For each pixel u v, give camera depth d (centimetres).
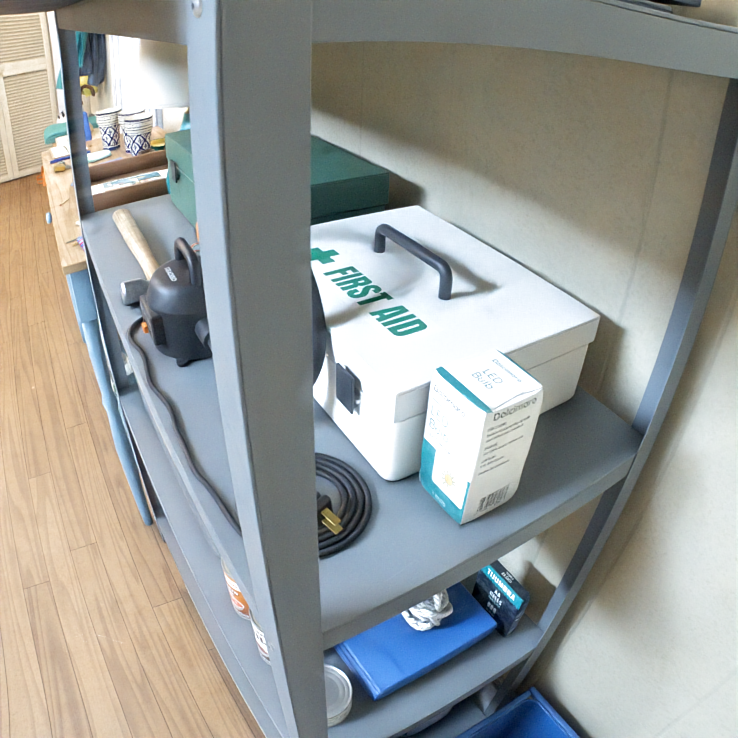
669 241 48.0
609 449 52.2
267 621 34.9
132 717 104.3
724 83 37.5
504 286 56.4
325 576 40.9
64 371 204.9
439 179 75.1
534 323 51.0
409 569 41.6
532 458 51.3
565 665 78.2
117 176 144.2
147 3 21.6
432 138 73.5
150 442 107.4
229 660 110.2
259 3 14.9
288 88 17.0
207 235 20.3
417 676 69.8
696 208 44.2
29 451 169.3
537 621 82.4
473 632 73.0
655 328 52.3
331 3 16.2
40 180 402.3
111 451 172.8
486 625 73.9
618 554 64.0
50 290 255.7
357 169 75.2
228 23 14.8
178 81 96.5
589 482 48.8
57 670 110.7
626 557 62.8
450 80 66.7
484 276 57.9
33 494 154.8
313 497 28.1
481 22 19.2
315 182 70.5
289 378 23.4
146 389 57.6
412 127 76.4
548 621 75.3
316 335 48.6
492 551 44.1
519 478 46.0
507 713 78.8
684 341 44.3
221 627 76.8
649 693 62.6
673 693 58.8
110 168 142.4
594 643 71.1
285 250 20.2
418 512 46.2
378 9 17.1
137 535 147.4
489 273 58.5
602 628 69.1
